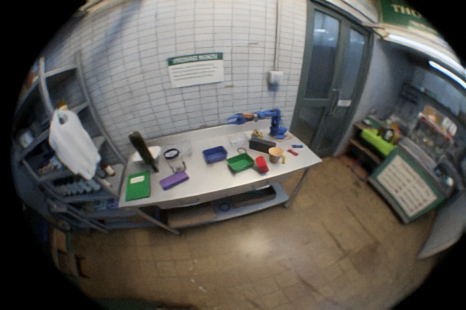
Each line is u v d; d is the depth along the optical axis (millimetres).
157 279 641
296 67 839
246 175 744
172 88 694
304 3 427
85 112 510
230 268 872
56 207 396
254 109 1003
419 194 760
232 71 748
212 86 780
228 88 824
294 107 1106
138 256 803
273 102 1009
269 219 1308
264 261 936
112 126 678
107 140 687
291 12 493
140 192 596
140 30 358
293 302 517
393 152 1137
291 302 520
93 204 735
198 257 939
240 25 530
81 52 232
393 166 1150
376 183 1419
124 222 1015
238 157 810
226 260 940
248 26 545
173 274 738
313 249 996
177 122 868
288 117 1165
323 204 1420
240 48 649
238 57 690
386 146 1200
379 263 632
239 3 402
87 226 720
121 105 624
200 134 965
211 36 544
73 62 238
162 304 370
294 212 1364
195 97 794
